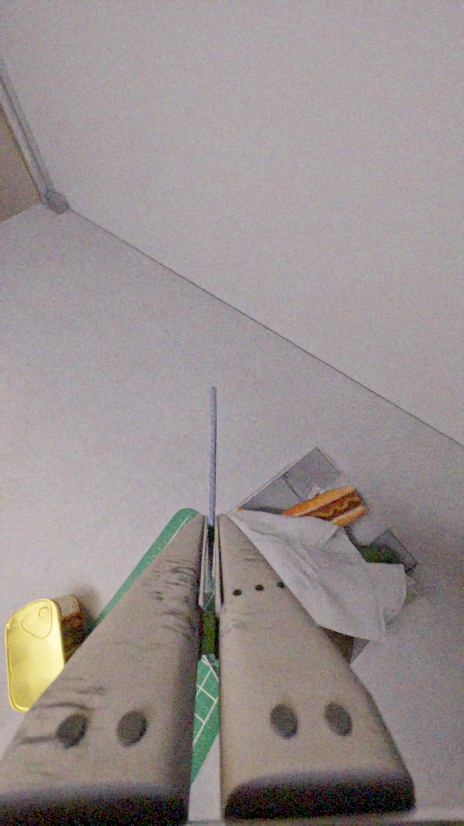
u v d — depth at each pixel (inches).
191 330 26.31
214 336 26.29
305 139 15.25
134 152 21.85
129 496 19.68
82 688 2.06
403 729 15.97
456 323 17.51
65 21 17.90
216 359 25.23
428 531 20.76
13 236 29.06
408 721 16.14
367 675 16.83
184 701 2.09
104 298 26.86
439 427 24.10
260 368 25.31
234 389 24.13
